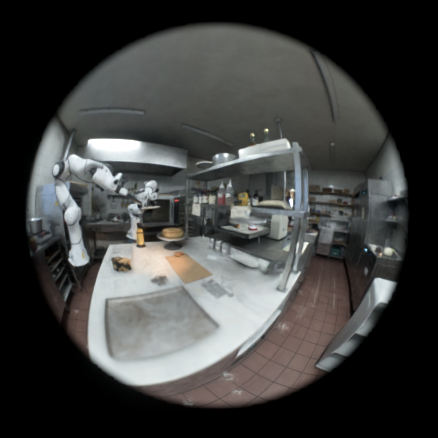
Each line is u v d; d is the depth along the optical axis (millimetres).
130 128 1466
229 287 549
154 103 1023
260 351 559
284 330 761
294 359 326
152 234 2172
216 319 336
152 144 1779
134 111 1021
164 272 630
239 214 710
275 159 565
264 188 4625
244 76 648
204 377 185
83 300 559
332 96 364
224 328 292
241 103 1143
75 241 365
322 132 1182
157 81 631
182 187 3285
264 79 631
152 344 173
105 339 90
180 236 1019
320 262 2226
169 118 1467
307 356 284
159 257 816
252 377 263
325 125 977
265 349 571
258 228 1508
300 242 623
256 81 692
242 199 766
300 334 619
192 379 135
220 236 1570
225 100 1112
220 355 177
